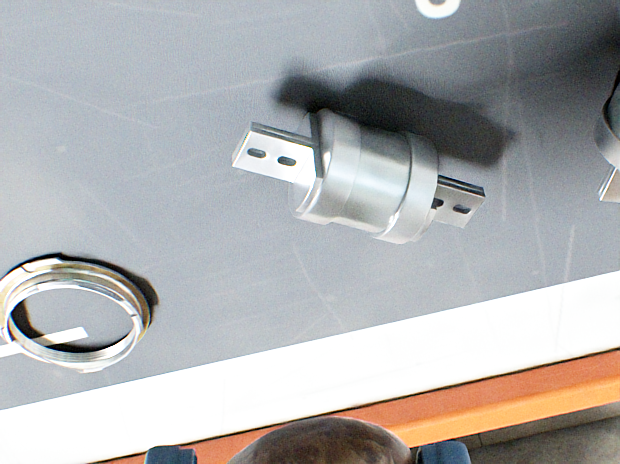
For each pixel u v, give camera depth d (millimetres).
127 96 297
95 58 287
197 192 325
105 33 282
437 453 259
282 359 388
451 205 317
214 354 378
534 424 1872
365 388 405
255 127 290
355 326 377
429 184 300
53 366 373
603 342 403
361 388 405
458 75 306
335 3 285
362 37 294
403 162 299
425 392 411
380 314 374
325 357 390
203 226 335
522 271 367
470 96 312
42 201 320
